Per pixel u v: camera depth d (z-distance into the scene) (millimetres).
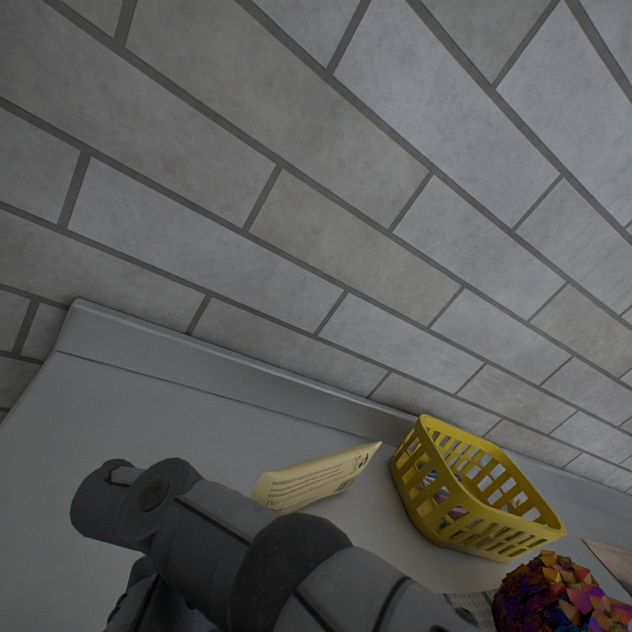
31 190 249
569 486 647
